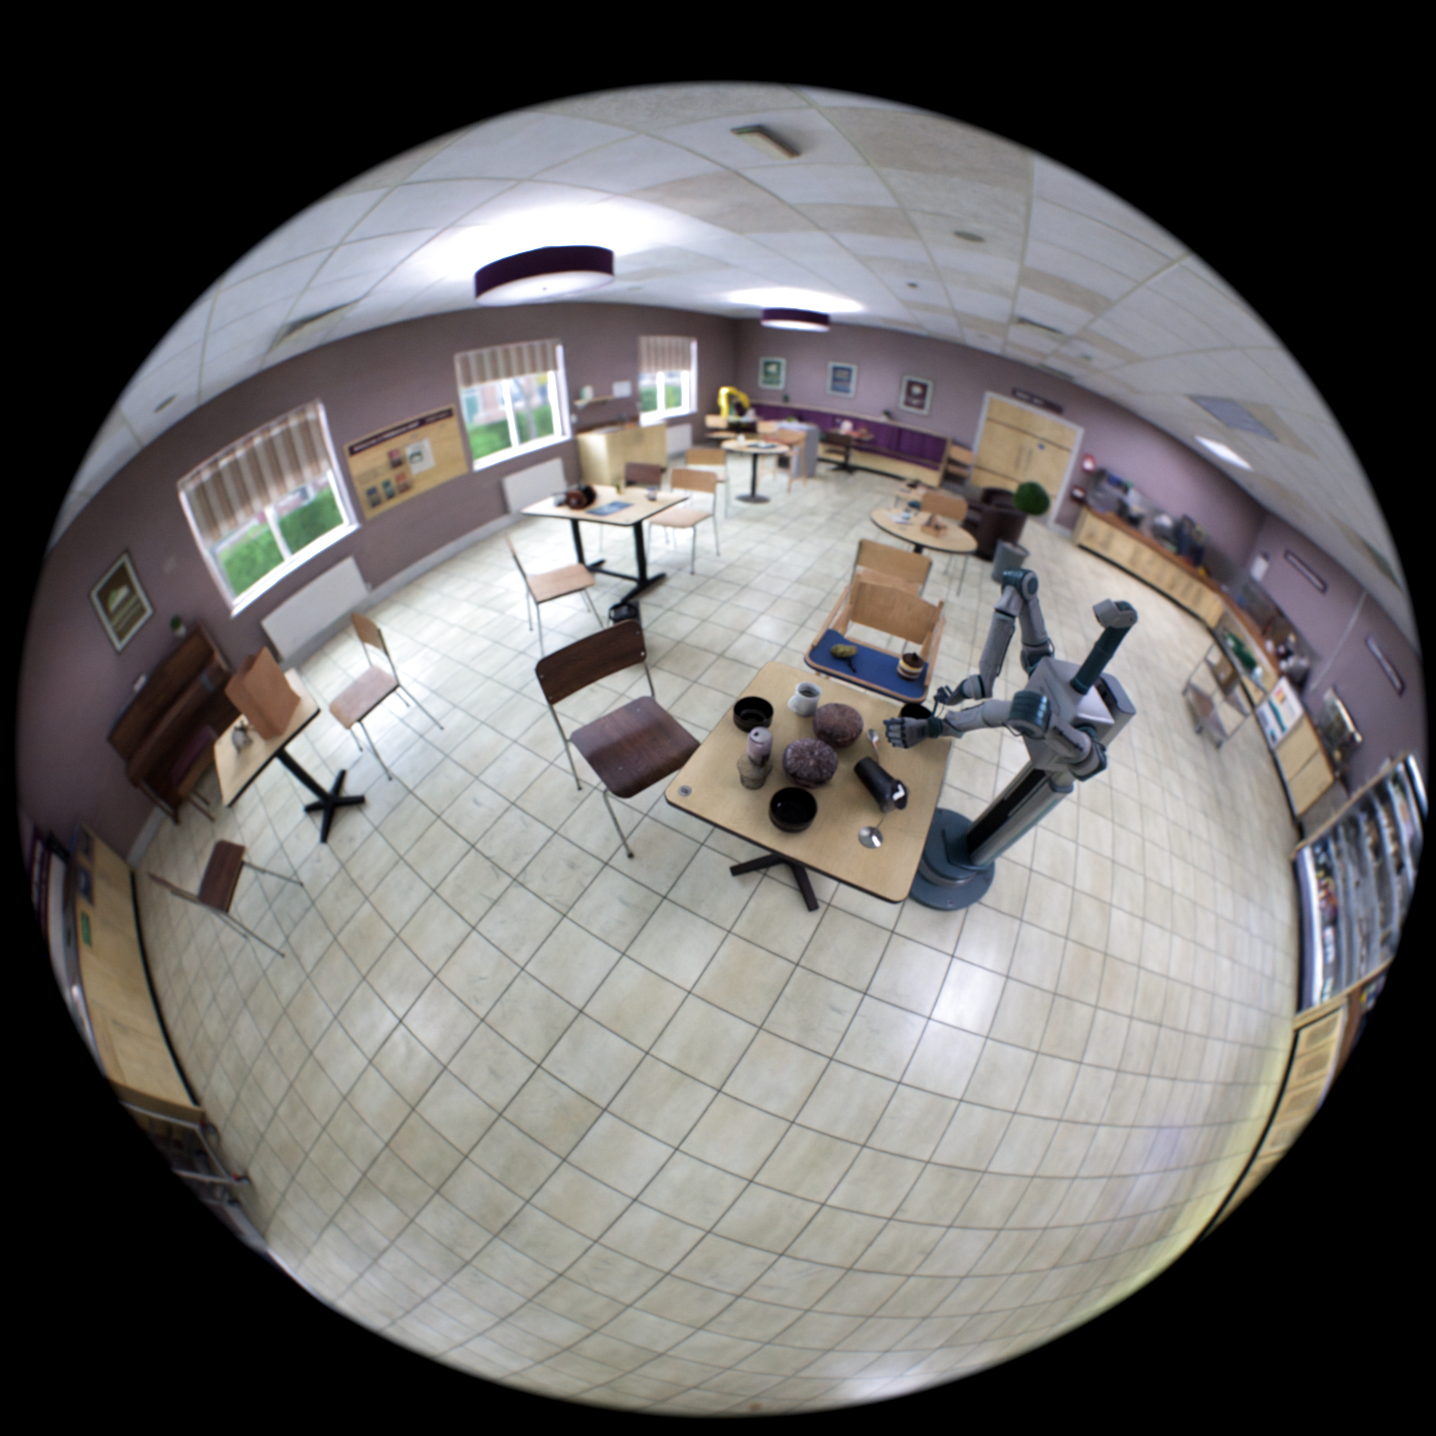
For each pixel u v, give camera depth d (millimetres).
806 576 3446
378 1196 610
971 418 4960
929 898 1660
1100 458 4078
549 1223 760
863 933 1620
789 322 3471
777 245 1430
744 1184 956
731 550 3745
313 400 1569
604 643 1560
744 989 1481
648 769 1594
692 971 1525
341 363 1525
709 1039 1351
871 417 5868
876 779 1132
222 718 2033
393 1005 1288
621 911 1676
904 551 2096
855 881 1023
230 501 1447
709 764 1251
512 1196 822
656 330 4203
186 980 905
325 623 2907
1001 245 606
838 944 1594
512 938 1566
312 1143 666
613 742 1673
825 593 3270
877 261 1454
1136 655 3135
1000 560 3519
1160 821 1887
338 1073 995
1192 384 836
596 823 1940
